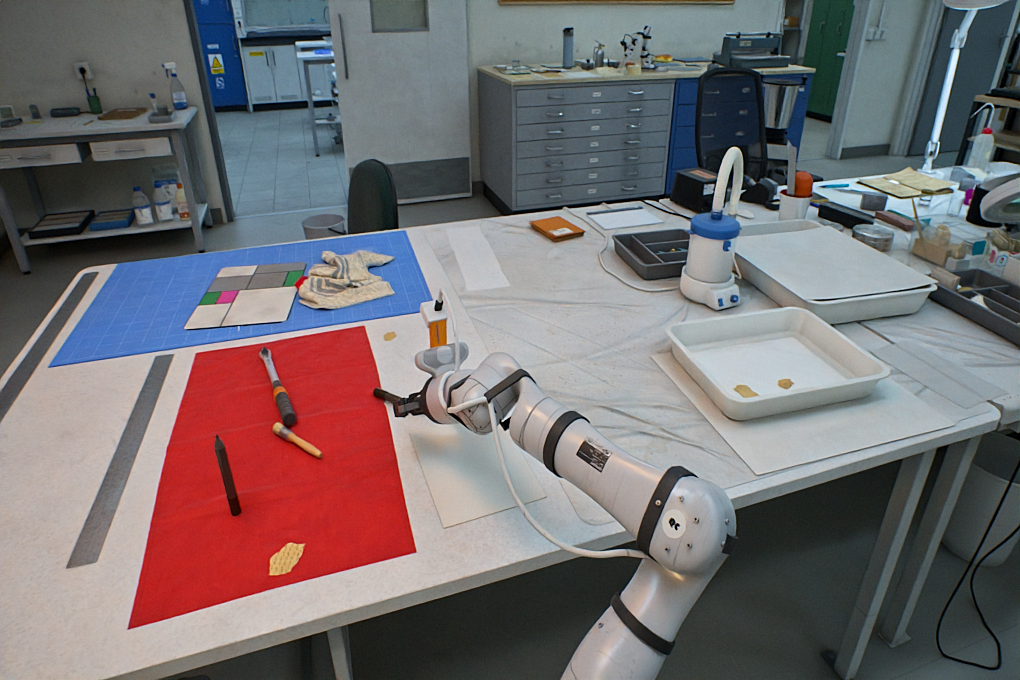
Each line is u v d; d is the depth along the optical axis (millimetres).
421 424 1170
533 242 1982
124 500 996
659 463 1073
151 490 1016
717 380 1283
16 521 956
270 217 4765
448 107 4813
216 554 901
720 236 1513
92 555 895
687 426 1159
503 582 1860
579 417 751
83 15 3894
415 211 4870
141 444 1118
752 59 4734
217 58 8458
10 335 3170
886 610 1767
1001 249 1790
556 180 4422
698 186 2197
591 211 2251
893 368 1336
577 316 1544
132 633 791
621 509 669
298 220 4700
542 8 4813
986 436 1949
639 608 694
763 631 1713
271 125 7909
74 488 1020
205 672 1242
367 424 1169
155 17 4022
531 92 4150
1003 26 6262
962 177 2593
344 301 1602
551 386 1277
